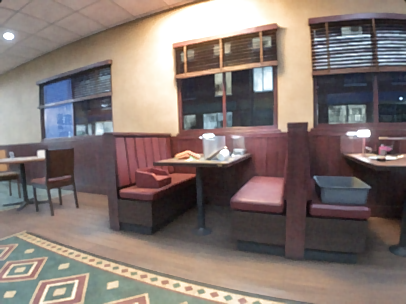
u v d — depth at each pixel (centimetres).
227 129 296.5
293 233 163.6
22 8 254.0
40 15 283.8
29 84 457.3
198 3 291.0
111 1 278.1
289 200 162.5
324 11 234.2
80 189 415.9
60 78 409.9
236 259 169.6
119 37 347.3
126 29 340.6
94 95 371.9
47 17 293.2
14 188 453.1
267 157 277.1
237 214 179.5
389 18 202.5
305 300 119.0
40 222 251.2
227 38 279.6
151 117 337.9
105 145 226.4
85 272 151.5
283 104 264.2
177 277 147.7
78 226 241.7
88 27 341.8
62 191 424.3
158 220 223.3
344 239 150.2
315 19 233.7
